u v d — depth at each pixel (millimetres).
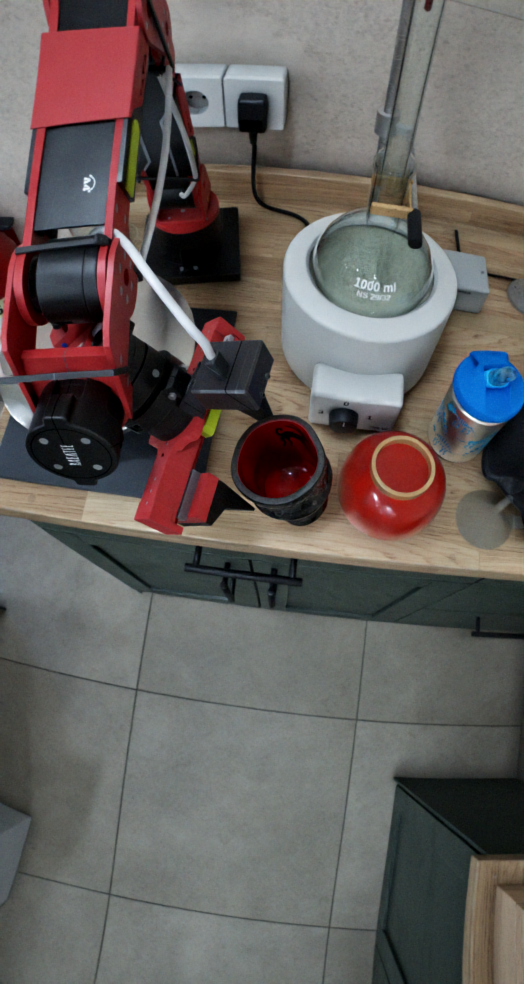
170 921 1108
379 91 607
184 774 1265
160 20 325
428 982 729
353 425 576
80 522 595
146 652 1384
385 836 1206
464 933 581
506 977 517
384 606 1121
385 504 534
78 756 1269
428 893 817
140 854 1175
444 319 524
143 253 344
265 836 1206
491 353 508
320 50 561
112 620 1413
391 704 1342
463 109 609
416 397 654
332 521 595
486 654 1390
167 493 395
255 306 702
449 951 675
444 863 784
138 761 1273
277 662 1383
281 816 1228
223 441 628
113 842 1184
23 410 525
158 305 573
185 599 1441
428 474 542
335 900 1138
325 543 585
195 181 542
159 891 1138
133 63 279
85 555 961
